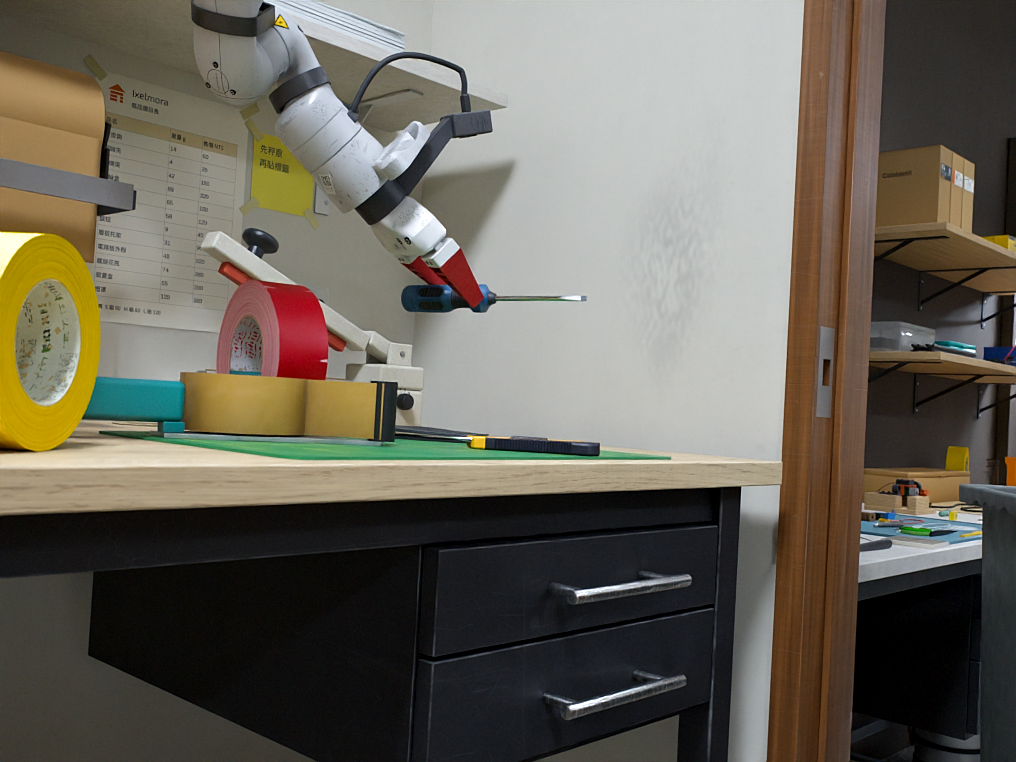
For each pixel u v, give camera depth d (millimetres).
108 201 1024
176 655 1027
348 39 1191
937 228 2387
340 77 1295
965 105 3260
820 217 1134
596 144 1368
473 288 1057
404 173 1045
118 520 605
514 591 842
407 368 1386
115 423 1099
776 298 1174
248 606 946
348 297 1502
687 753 1082
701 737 1072
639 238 1311
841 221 1167
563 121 1410
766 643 1158
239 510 664
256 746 1406
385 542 754
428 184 1592
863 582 1465
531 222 1440
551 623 877
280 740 900
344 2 1484
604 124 1360
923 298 3051
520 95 1468
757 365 1186
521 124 1464
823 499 1151
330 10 1194
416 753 785
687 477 969
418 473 722
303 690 882
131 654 1089
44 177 978
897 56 2876
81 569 590
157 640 1054
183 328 1310
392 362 1383
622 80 1344
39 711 1191
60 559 581
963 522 2016
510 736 843
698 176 1255
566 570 890
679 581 939
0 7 1116
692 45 1272
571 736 900
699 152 1256
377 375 1354
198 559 644
